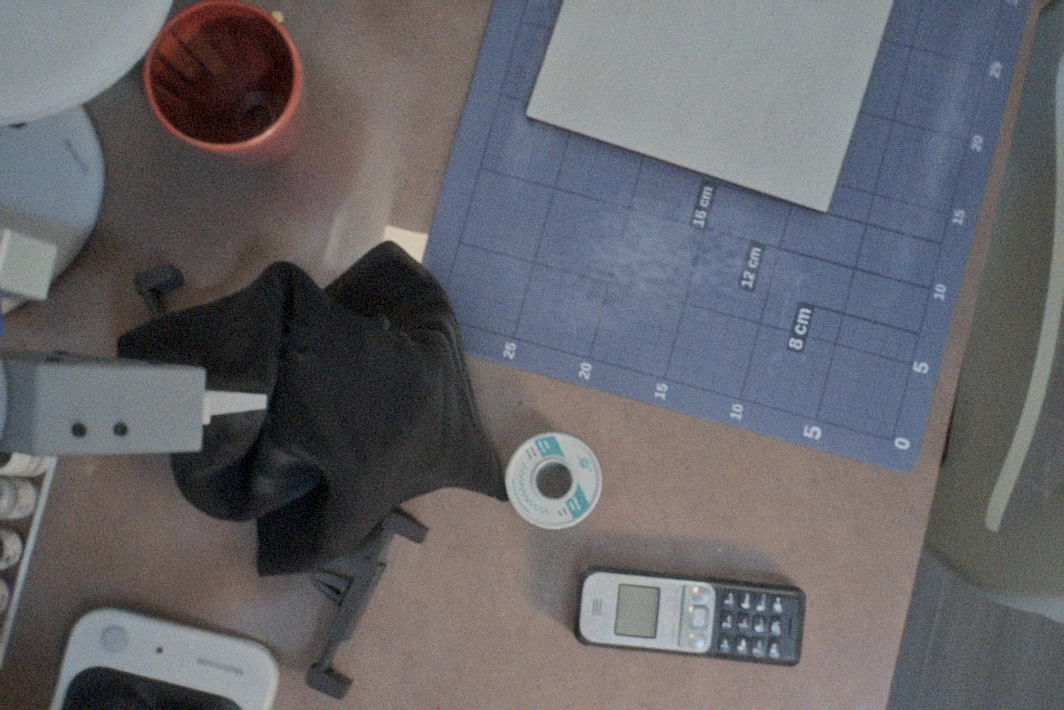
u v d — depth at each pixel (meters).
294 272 0.777
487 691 0.818
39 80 0.626
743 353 0.831
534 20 0.848
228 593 0.822
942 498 1.065
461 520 0.826
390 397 0.732
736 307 0.834
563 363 0.831
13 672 0.818
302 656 0.819
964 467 1.074
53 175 0.824
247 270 0.838
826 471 0.829
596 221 0.838
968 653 1.553
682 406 0.829
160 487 0.827
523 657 0.820
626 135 0.834
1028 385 1.060
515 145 0.841
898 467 0.826
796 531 0.826
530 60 0.846
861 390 0.830
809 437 0.827
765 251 0.836
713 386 0.830
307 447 0.733
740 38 0.839
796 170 0.832
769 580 0.824
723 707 0.818
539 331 0.832
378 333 0.735
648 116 0.835
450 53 0.849
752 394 0.829
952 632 1.554
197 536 0.825
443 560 0.824
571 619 0.821
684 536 0.826
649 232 0.837
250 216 0.841
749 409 0.829
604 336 0.832
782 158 0.833
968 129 0.843
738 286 0.835
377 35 0.850
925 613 1.556
